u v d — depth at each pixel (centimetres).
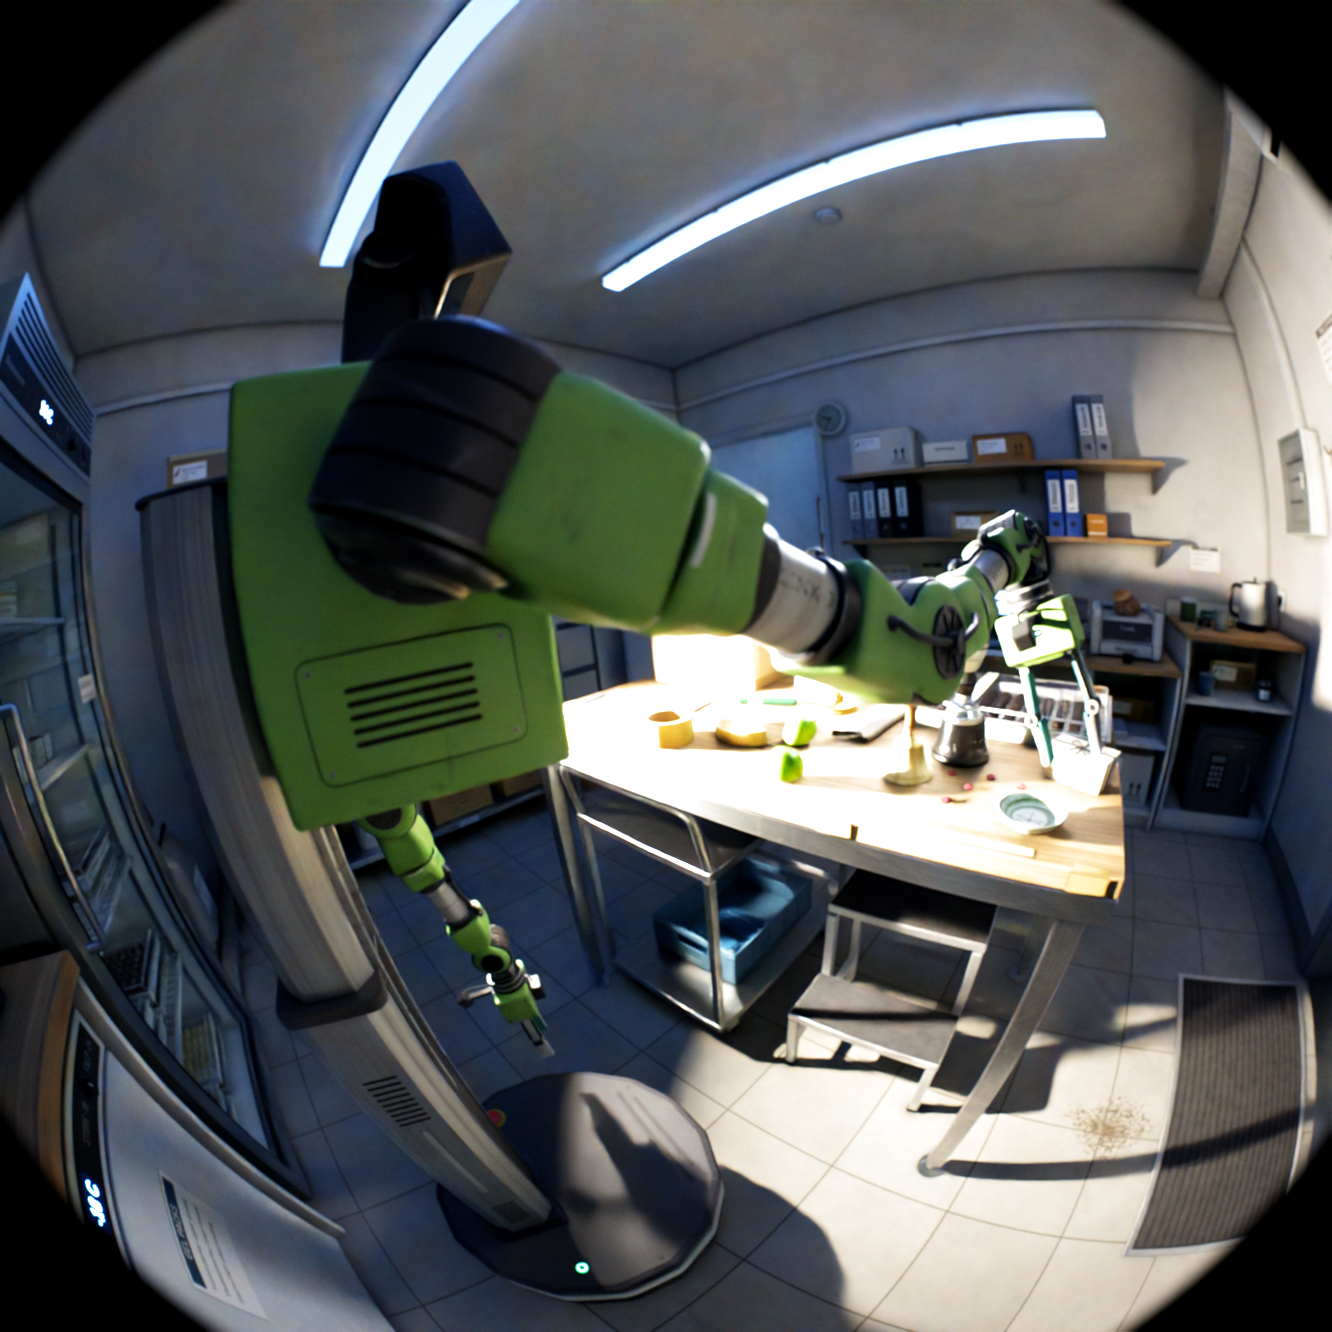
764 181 130.9
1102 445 159.9
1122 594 162.9
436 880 62.0
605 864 205.3
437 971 139.6
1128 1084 54.7
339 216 99.8
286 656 22.1
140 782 137.2
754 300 242.4
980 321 196.4
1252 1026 39.8
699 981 119.7
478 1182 37.8
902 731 85.0
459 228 26.0
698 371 338.6
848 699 102.5
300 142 57.9
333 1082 85.7
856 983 123.9
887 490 242.0
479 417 14.8
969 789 60.5
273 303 139.9
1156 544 148.4
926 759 72.3
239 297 121.7
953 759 68.1
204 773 24.7
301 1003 29.0
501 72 60.9
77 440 44.0
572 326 259.1
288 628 22.0
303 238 107.2
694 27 50.7
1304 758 77.3
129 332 91.4
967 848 48.4
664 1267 36.9
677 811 88.6
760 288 227.2
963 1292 24.2
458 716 28.1
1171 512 154.6
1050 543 209.0
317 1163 57.3
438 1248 44.5
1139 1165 30.9
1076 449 184.4
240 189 62.8
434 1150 34.6
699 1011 108.9
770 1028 113.2
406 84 52.9
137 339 100.1
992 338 195.7
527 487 16.4
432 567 16.3
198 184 47.2
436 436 14.2
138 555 131.8
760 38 54.1
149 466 127.7
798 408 293.4
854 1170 65.1
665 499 19.2
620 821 115.6
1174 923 95.5
